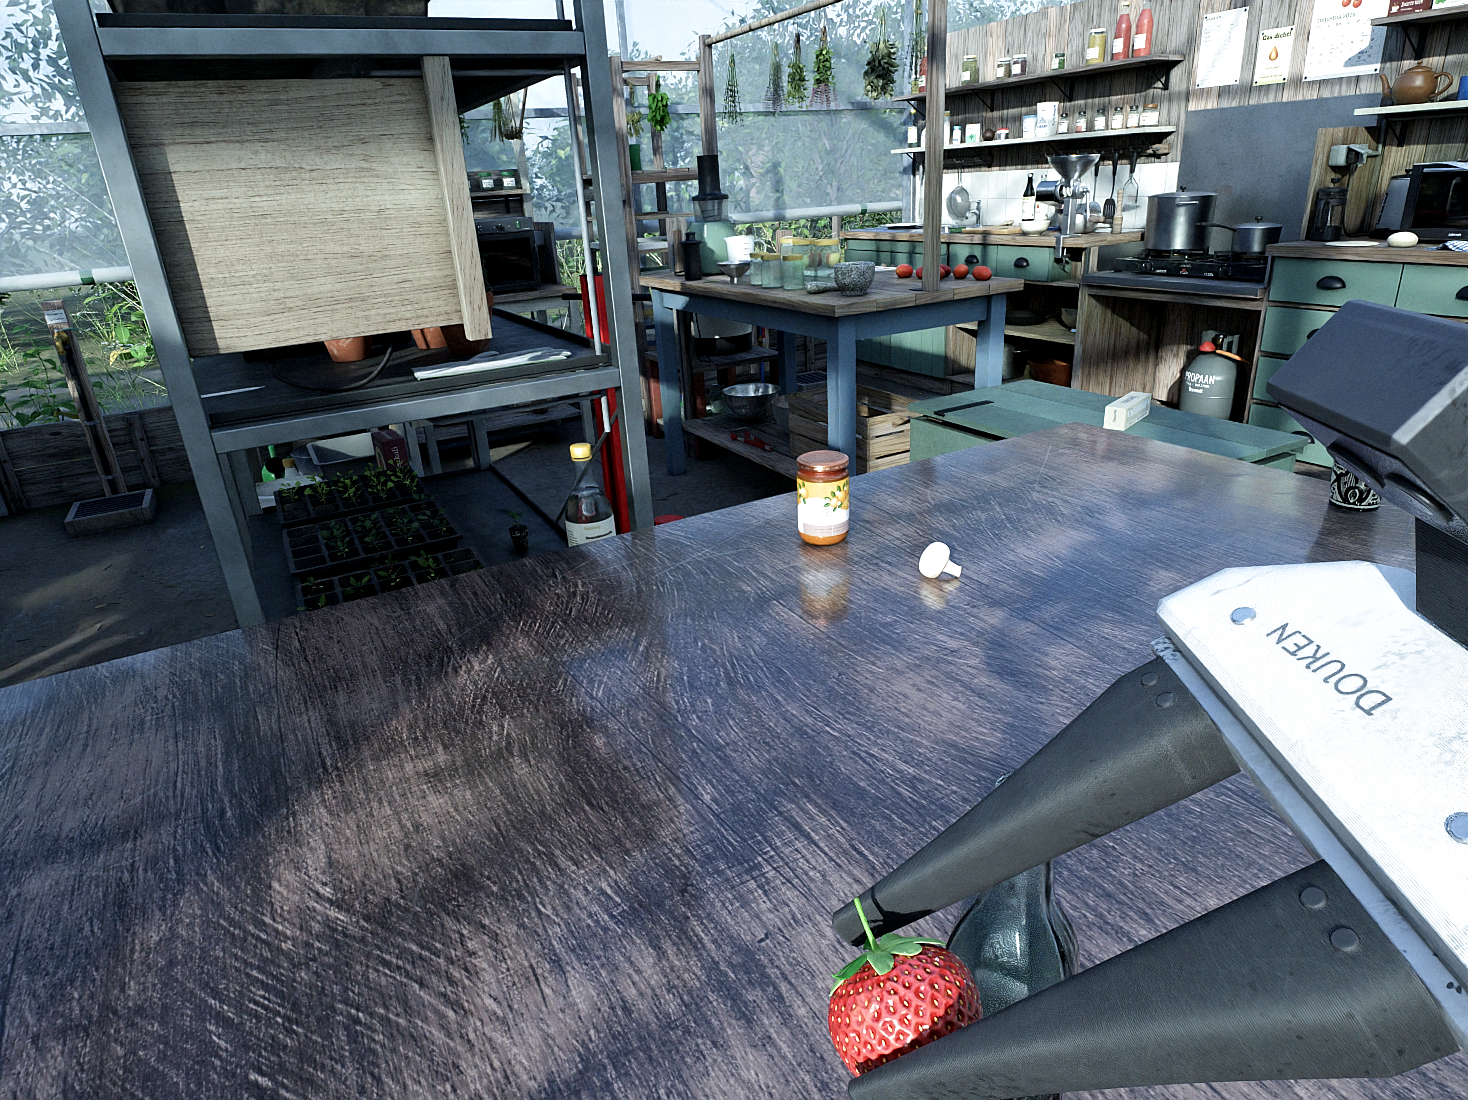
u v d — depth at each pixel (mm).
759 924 583
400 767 768
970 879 237
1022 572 1060
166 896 637
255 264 1030
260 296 1043
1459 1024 141
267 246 1030
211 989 558
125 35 888
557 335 1546
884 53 2743
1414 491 152
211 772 777
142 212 939
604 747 778
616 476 2811
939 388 5243
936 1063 190
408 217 1093
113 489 4081
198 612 2979
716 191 3548
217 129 972
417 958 572
